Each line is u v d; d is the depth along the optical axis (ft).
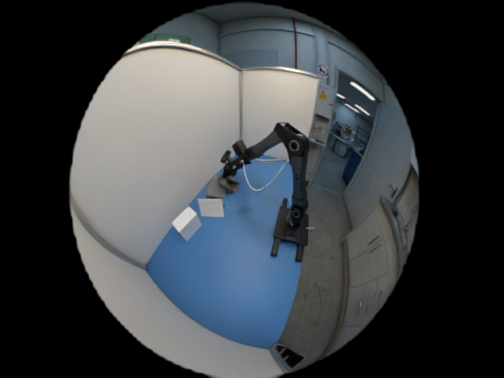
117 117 0.345
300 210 1.309
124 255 0.625
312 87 1.611
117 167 0.558
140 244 0.964
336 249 3.112
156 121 0.890
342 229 3.744
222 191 2.257
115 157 0.501
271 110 2.587
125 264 0.550
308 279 2.546
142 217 1.022
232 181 2.359
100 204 0.354
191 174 1.935
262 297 0.962
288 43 1.477
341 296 1.566
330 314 1.212
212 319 0.697
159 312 0.377
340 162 9.675
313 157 4.919
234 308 0.850
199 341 0.283
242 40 1.853
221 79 1.598
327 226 4.018
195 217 1.549
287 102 2.235
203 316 0.708
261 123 2.983
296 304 1.973
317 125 3.792
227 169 1.995
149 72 0.379
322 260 2.943
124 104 0.350
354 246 2.235
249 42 1.911
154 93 0.646
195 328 0.477
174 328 0.295
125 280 0.338
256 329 0.613
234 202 2.143
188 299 0.850
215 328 0.598
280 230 1.578
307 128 2.462
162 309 0.460
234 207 2.055
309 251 3.328
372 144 2.373
